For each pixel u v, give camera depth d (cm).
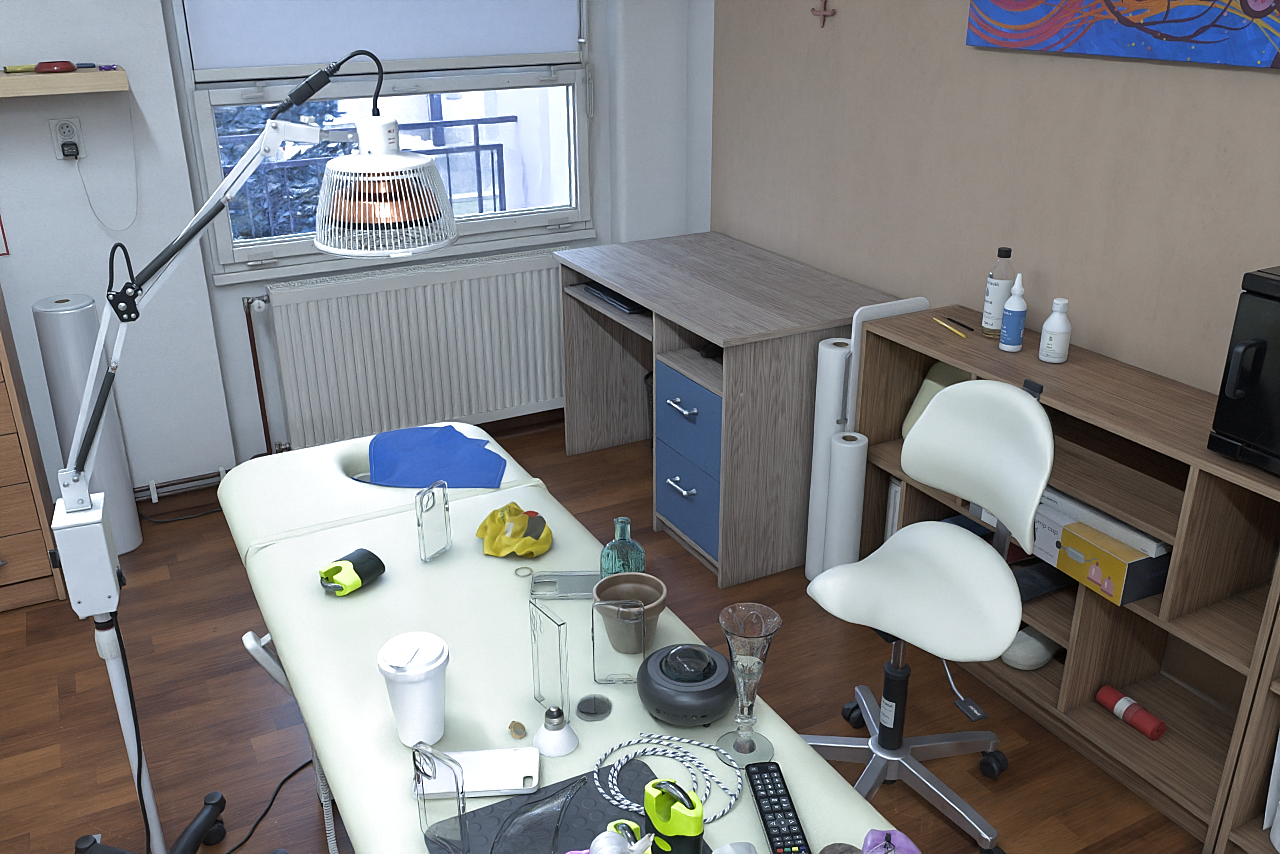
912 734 252.5
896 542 226.1
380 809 139.1
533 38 368.0
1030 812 228.6
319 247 168.7
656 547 335.8
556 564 195.5
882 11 301.6
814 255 350.8
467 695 160.3
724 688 150.8
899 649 217.7
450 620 178.9
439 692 146.9
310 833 225.2
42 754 248.7
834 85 325.9
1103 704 244.4
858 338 283.3
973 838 222.0
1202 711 244.2
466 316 386.4
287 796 235.4
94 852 207.7
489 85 370.5
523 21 364.4
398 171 163.7
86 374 311.6
